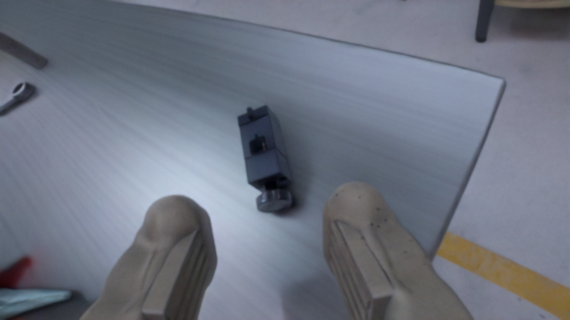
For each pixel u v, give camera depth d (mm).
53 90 283
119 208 179
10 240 209
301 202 138
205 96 192
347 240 82
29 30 388
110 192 188
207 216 94
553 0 849
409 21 1266
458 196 115
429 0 1274
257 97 175
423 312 62
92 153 213
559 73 950
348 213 88
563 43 987
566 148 855
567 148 854
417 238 114
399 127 135
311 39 178
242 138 147
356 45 164
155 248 82
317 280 121
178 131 188
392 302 66
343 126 146
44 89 293
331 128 148
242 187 153
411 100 139
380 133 138
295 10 1562
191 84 202
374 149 135
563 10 1036
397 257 78
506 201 862
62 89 276
